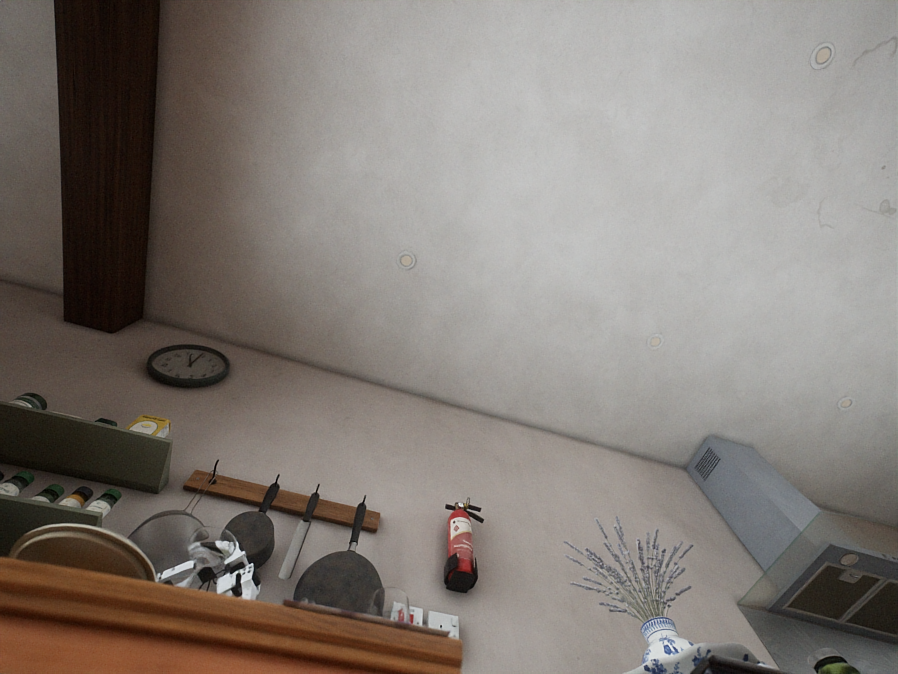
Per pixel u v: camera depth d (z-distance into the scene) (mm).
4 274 1942
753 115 1763
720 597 1652
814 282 2057
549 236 1936
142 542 1039
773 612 1679
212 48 1623
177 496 1273
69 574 471
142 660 442
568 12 1607
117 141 1562
